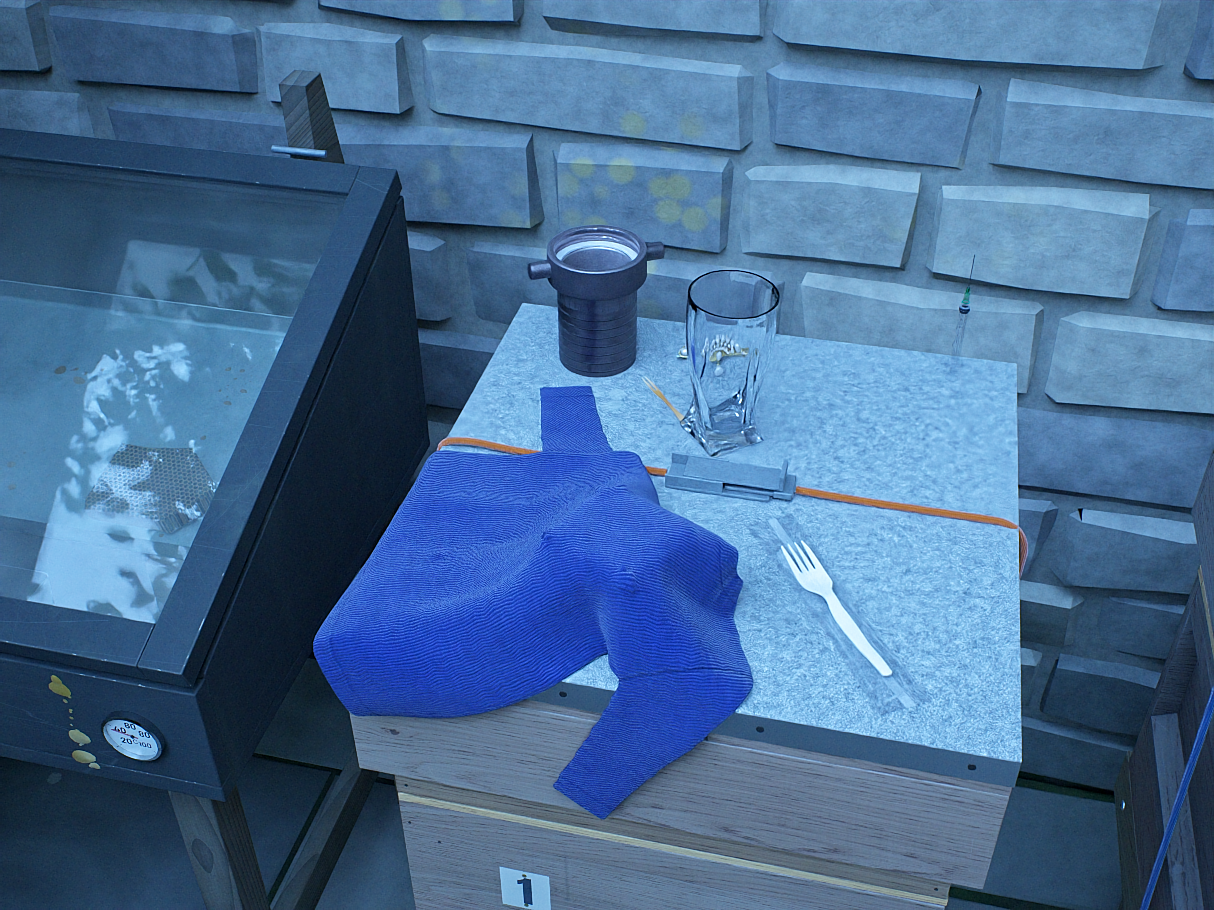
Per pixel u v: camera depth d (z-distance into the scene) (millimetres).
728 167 1490
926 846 972
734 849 1060
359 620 994
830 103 1405
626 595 922
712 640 951
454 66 1484
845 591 1028
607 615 935
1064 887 1806
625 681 939
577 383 1256
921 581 1037
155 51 1561
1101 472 1615
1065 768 1918
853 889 1055
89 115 1657
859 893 1056
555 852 1119
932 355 1294
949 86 1378
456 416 1812
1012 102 1358
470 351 1714
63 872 1829
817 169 1469
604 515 976
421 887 1201
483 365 1725
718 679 930
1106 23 1292
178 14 1541
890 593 1026
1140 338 1485
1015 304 1512
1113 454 1596
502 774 1039
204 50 1546
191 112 1614
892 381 1258
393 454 1460
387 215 1345
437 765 1052
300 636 1277
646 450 1172
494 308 1684
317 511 1275
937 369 1274
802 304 1565
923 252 1504
